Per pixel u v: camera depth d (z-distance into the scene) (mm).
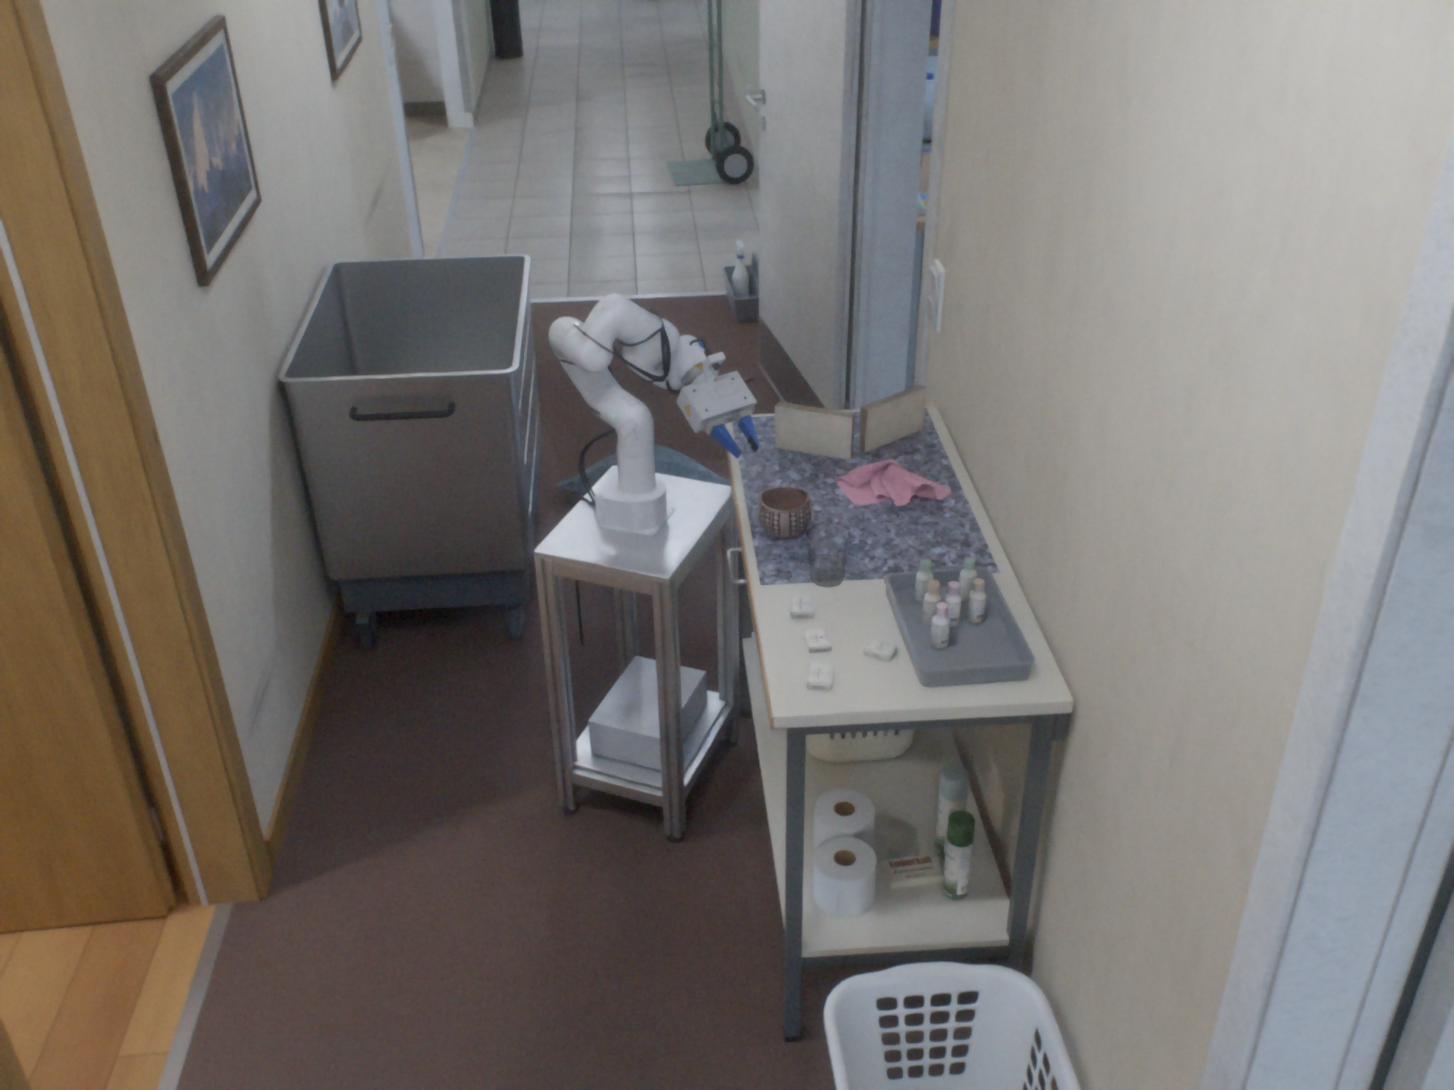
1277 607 1571
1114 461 2073
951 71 2977
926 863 2788
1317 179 1435
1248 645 1651
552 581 2940
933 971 2560
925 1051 2615
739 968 2912
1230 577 1690
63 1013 2862
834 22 3988
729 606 3262
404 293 4125
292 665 3469
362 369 4242
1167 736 1924
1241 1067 1722
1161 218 1851
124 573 2631
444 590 3796
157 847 2994
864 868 2673
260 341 3337
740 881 3117
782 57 4527
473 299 4148
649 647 3868
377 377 3391
